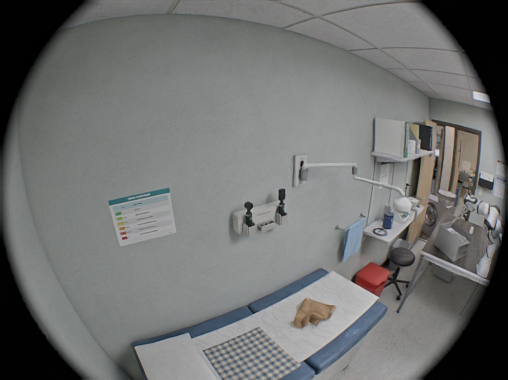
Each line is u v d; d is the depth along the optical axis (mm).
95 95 684
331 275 1587
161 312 1085
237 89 1015
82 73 618
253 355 978
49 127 597
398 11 540
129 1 500
